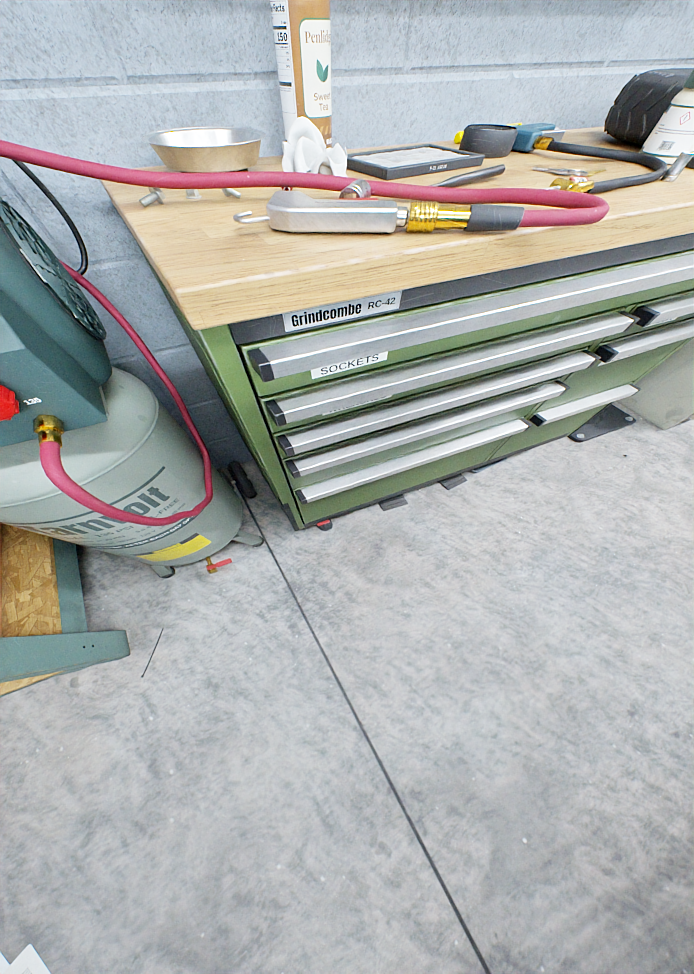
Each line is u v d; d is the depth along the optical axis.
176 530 0.659
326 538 1.080
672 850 0.669
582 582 0.992
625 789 0.722
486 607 0.950
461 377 0.519
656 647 0.888
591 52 0.537
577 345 0.569
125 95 0.403
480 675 0.850
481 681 0.842
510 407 0.634
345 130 0.509
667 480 1.215
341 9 0.406
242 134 0.416
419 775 0.736
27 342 0.260
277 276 0.256
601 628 0.916
